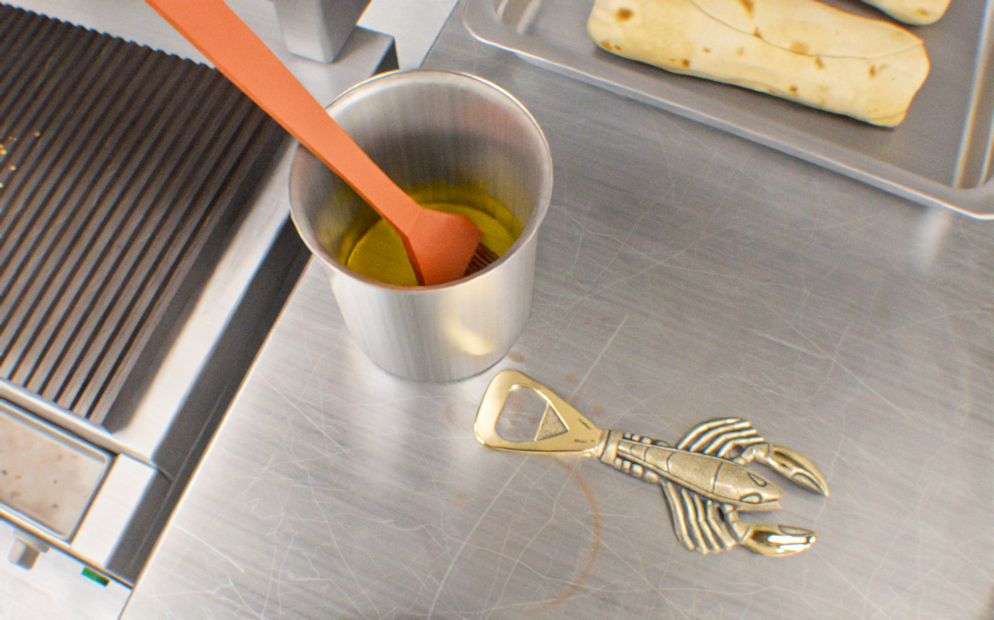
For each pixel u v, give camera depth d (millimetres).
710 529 497
